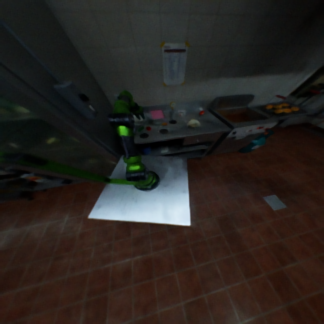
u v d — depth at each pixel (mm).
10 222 1109
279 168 1556
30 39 335
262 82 1112
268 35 752
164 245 967
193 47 733
